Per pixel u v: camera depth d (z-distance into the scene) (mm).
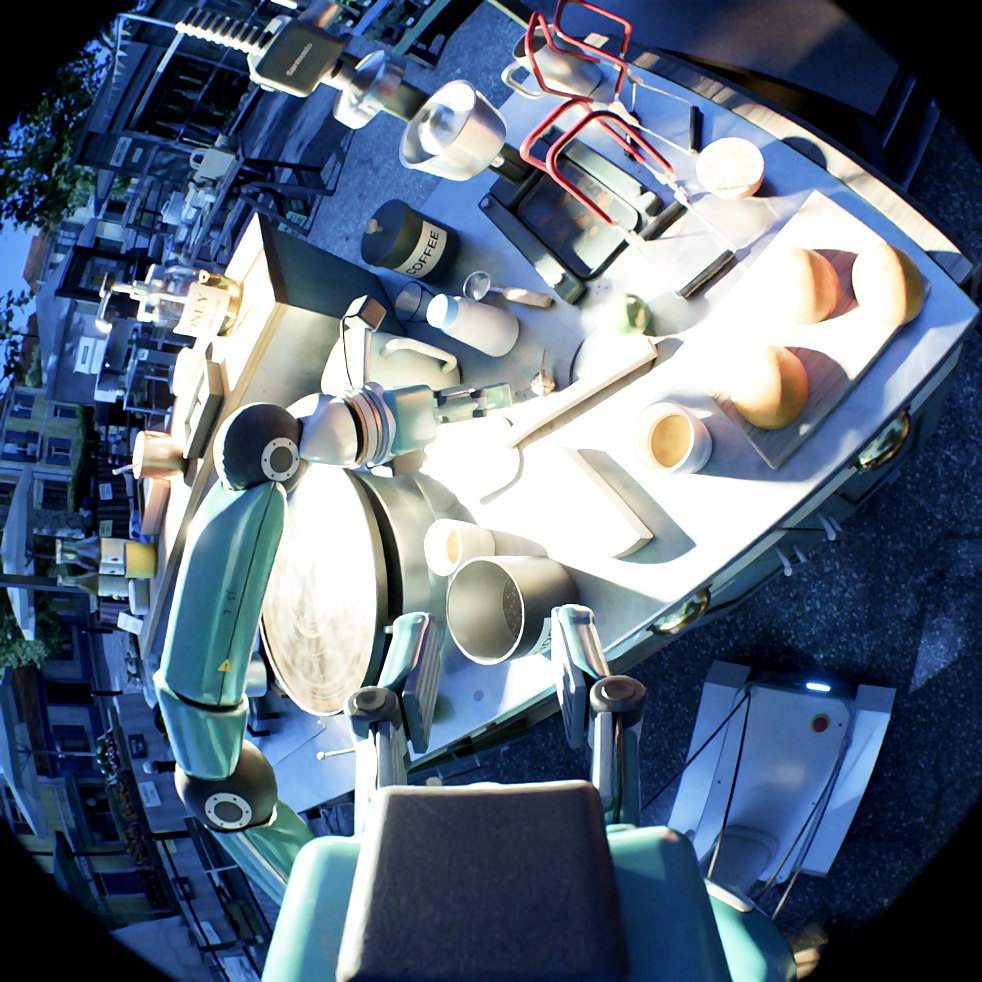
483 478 664
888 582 996
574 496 548
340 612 711
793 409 392
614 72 574
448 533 662
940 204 861
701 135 487
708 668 1316
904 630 944
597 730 121
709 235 485
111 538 1114
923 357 329
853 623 1049
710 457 478
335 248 3038
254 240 750
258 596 360
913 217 322
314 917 58
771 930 342
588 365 585
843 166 370
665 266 522
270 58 314
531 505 624
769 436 421
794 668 1144
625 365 529
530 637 511
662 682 1407
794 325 406
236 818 331
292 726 1002
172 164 6462
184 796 329
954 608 850
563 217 619
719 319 459
